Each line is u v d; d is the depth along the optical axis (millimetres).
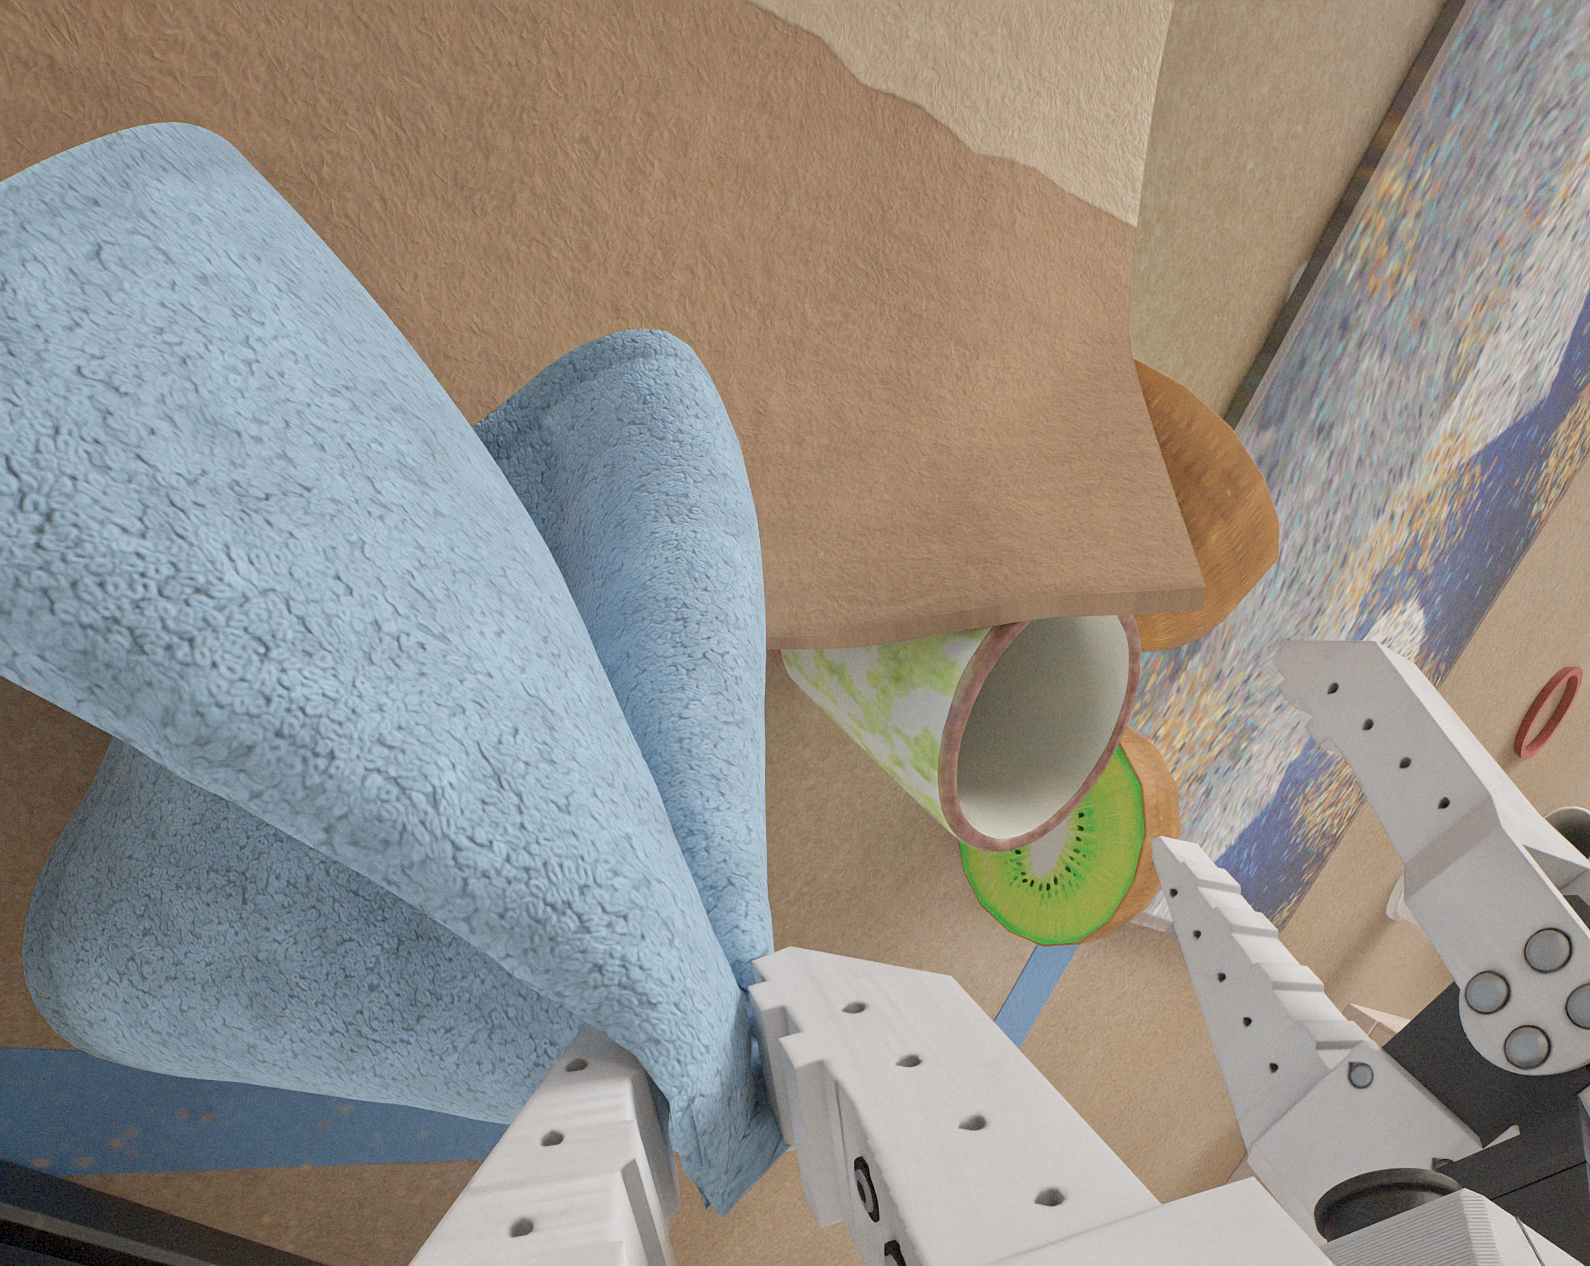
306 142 132
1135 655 206
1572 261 335
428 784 86
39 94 117
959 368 191
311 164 134
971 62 179
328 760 83
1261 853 427
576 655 104
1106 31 191
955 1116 85
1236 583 224
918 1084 89
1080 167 196
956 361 190
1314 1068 202
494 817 88
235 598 82
